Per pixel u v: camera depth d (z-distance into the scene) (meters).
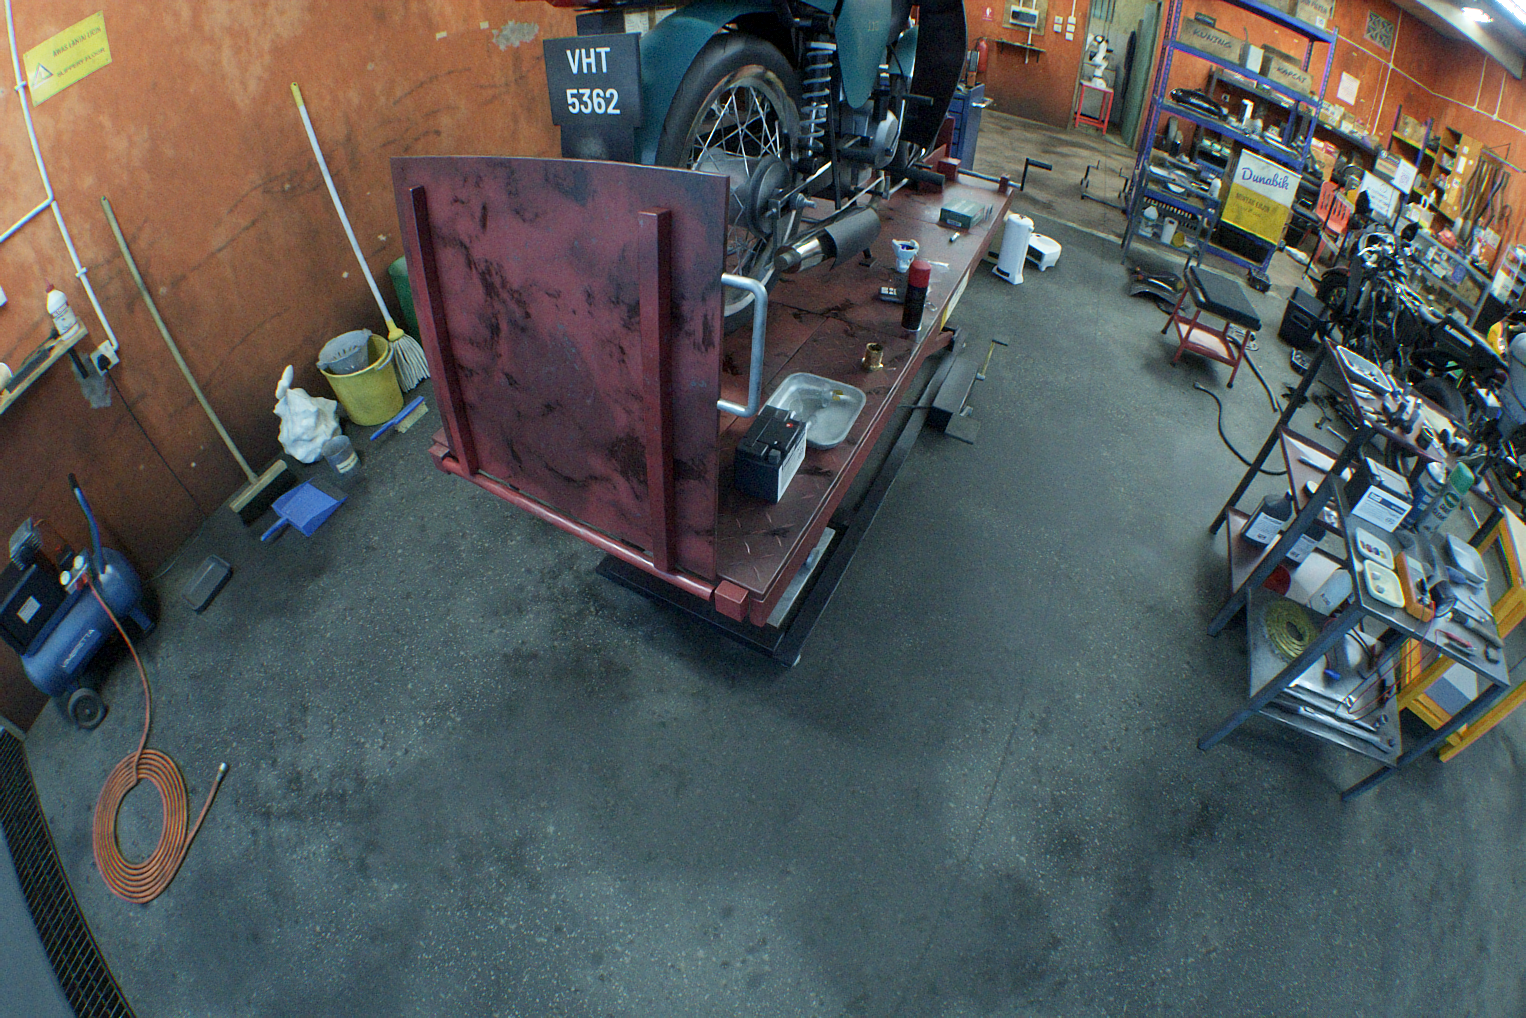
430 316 0.776
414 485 1.929
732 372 1.144
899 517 1.830
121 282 1.210
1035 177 4.406
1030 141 5.415
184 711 1.286
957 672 1.475
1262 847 1.053
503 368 0.794
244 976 0.830
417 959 0.964
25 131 0.638
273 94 1.419
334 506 1.848
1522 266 1.930
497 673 1.469
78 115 0.796
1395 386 1.037
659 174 0.519
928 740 1.355
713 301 0.575
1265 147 2.880
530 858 1.156
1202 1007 0.817
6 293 0.805
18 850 0.783
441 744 1.326
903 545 1.757
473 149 2.355
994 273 2.999
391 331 2.167
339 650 1.485
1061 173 4.607
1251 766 1.210
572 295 0.657
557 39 0.591
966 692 1.436
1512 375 0.579
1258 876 1.004
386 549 1.738
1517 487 1.552
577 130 0.675
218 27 1.084
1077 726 1.352
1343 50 3.385
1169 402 2.271
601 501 0.851
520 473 0.919
